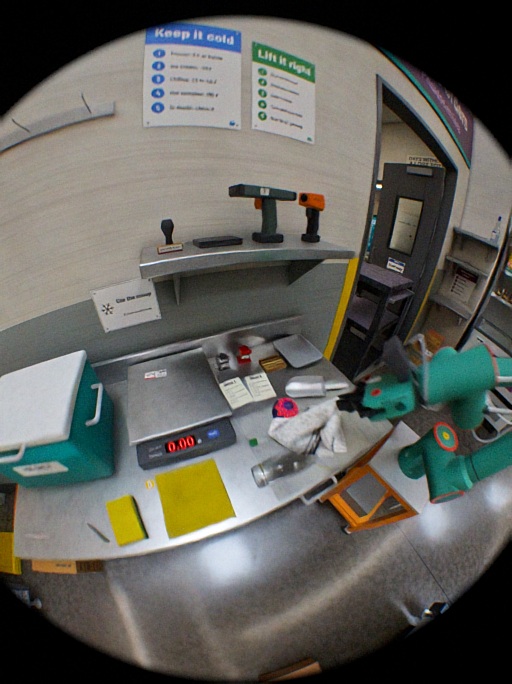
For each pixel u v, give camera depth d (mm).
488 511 545
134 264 506
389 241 1593
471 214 928
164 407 510
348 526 811
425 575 446
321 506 1000
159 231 482
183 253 387
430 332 1635
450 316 1525
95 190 342
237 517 356
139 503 362
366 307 1708
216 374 711
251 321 806
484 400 190
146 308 598
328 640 314
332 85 297
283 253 437
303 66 241
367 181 591
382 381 344
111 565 639
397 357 271
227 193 486
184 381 586
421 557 555
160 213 454
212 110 312
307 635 366
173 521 332
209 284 643
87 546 250
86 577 527
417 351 1765
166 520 332
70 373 383
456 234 1160
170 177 403
